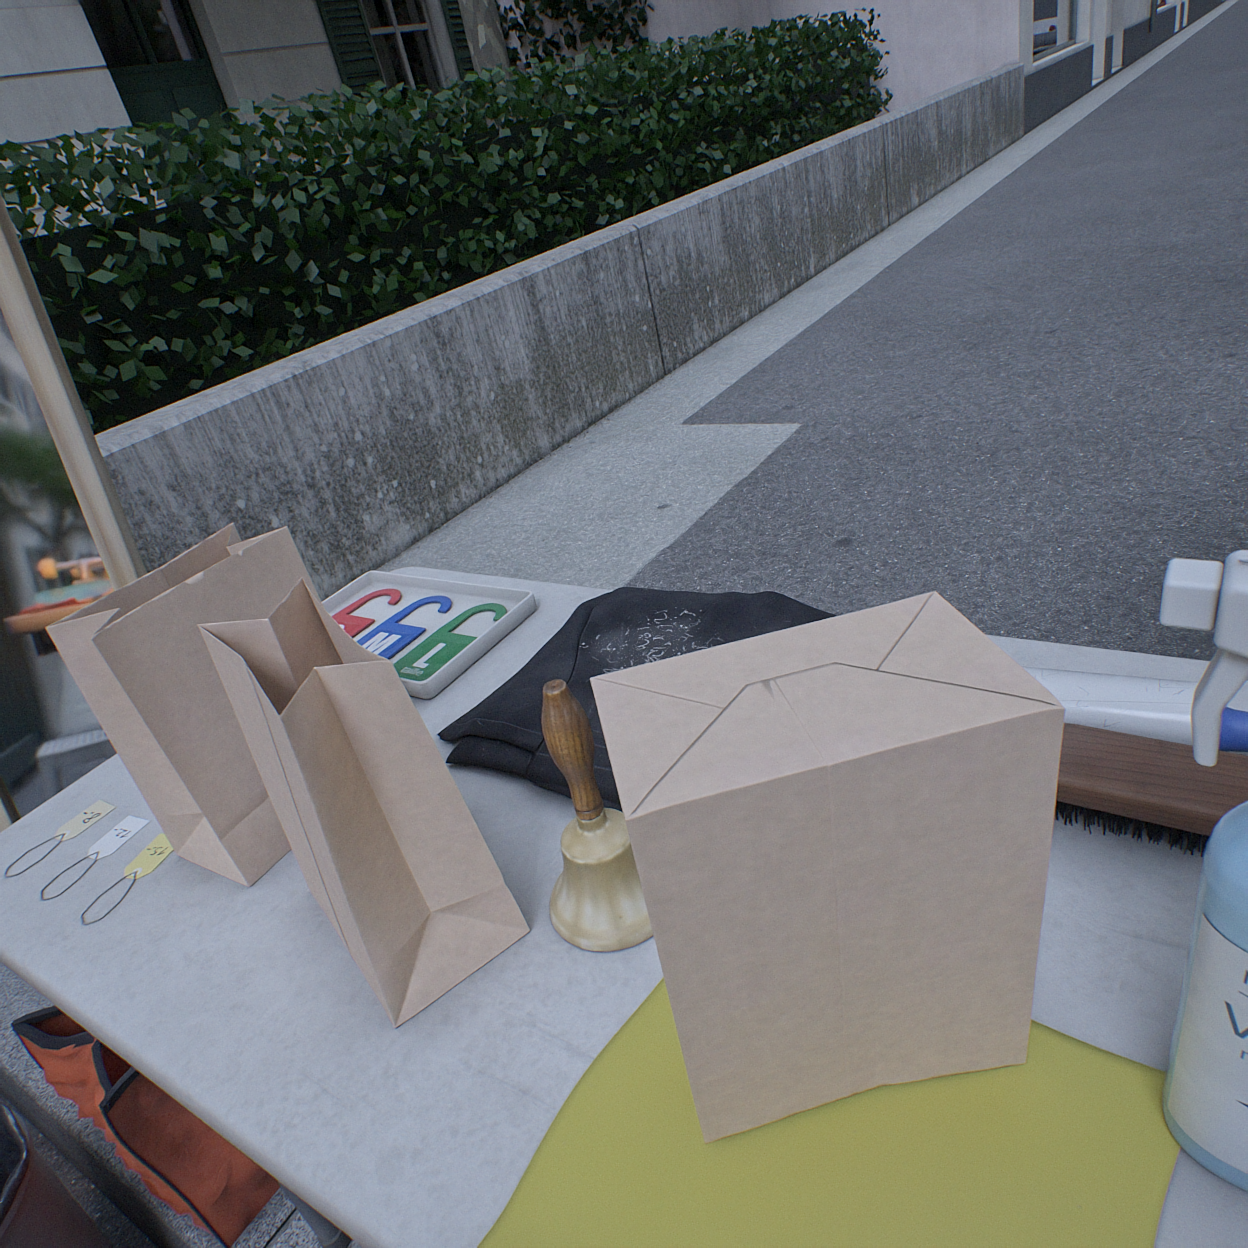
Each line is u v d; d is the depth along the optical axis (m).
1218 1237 0.333
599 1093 0.434
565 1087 0.442
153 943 0.595
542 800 0.635
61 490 1.128
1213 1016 0.312
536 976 0.504
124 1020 0.542
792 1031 0.365
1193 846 0.476
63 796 0.780
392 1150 0.433
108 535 1.132
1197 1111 0.338
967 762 0.298
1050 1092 0.389
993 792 0.308
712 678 0.347
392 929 0.479
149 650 0.564
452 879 0.500
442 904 0.505
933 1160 0.376
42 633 1.200
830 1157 0.386
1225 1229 0.335
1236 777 0.468
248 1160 1.024
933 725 0.295
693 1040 0.354
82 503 1.121
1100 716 0.527
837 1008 0.363
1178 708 0.509
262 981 0.545
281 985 0.539
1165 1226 0.339
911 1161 0.378
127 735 0.608
